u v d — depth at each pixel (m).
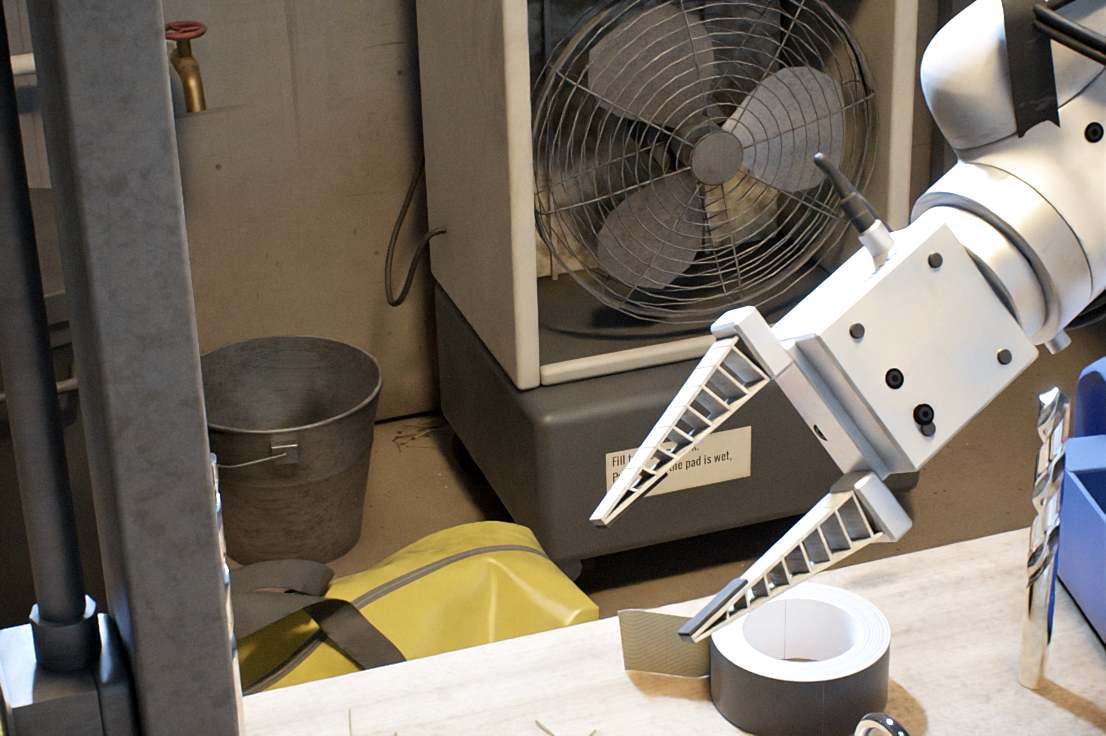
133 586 0.818
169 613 0.828
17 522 2.579
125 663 0.863
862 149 2.877
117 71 0.738
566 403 2.768
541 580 2.361
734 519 2.894
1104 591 1.247
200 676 0.843
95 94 0.738
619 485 0.864
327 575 2.329
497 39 2.623
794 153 2.838
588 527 2.825
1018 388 3.417
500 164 2.699
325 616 2.302
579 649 1.291
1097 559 1.253
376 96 3.147
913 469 0.880
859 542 0.892
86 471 2.586
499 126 2.676
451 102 2.859
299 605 2.247
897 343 0.881
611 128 2.791
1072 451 1.304
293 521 2.968
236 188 3.136
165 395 0.791
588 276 3.095
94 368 0.791
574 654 1.287
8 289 0.790
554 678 1.267
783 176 2.839
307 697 1.257
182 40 2.834
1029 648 1.234
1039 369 3.471
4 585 2.618
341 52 3.104
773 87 2.812
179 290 0.776
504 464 2.917
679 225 2.843
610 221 2.784
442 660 1.286
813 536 0.889
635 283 2.850
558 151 2.774
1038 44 0.892
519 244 2.710
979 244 0.898
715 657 1.224
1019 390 3.412
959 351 0.891
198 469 0.807
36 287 0.795
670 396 2.791
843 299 0.885
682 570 2.989
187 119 3.071
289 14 3.057
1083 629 1.295
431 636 2.304
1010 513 3.094
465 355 3.010
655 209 2.808
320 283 3.237
